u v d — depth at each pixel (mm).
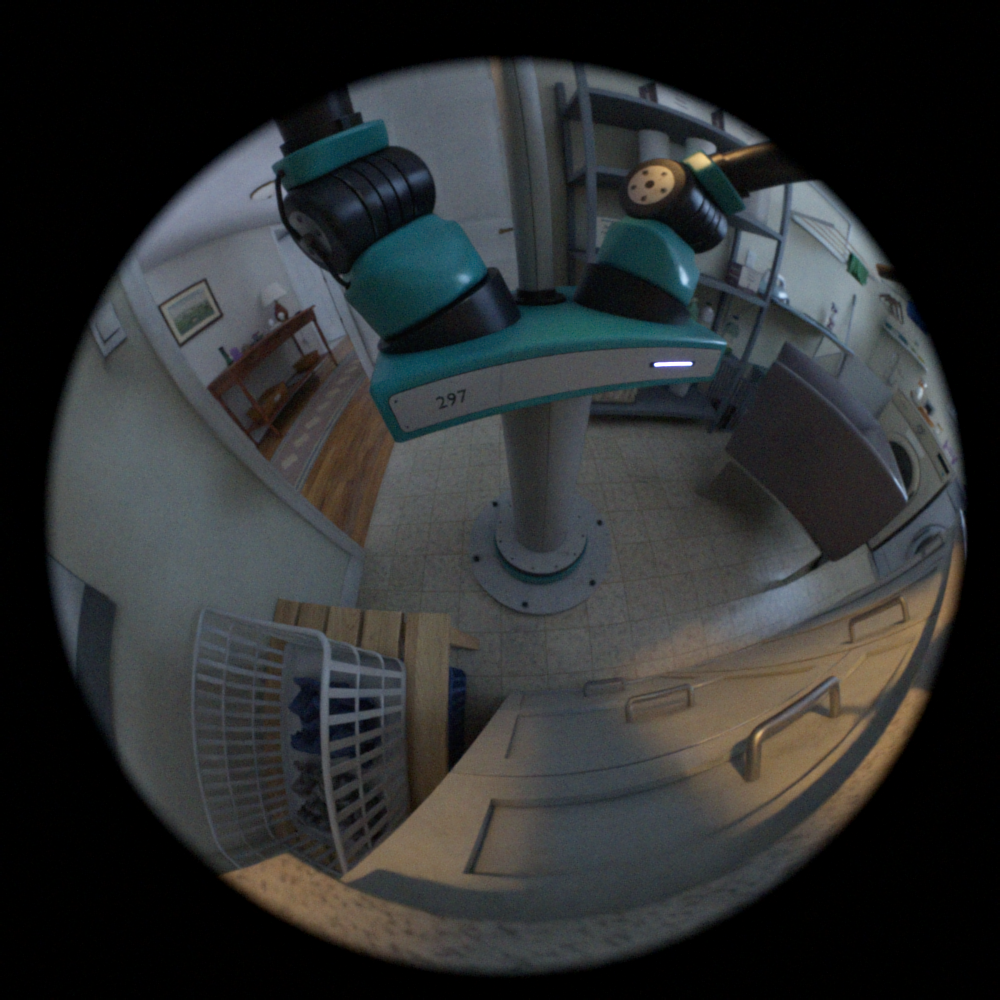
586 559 908
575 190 504
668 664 715
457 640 585
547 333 230
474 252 189
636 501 1064
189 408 275
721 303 797
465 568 986
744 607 755
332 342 3113
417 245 159
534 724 305
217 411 356
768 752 67
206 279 606
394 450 1385
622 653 764
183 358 214
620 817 70
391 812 226
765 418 574
